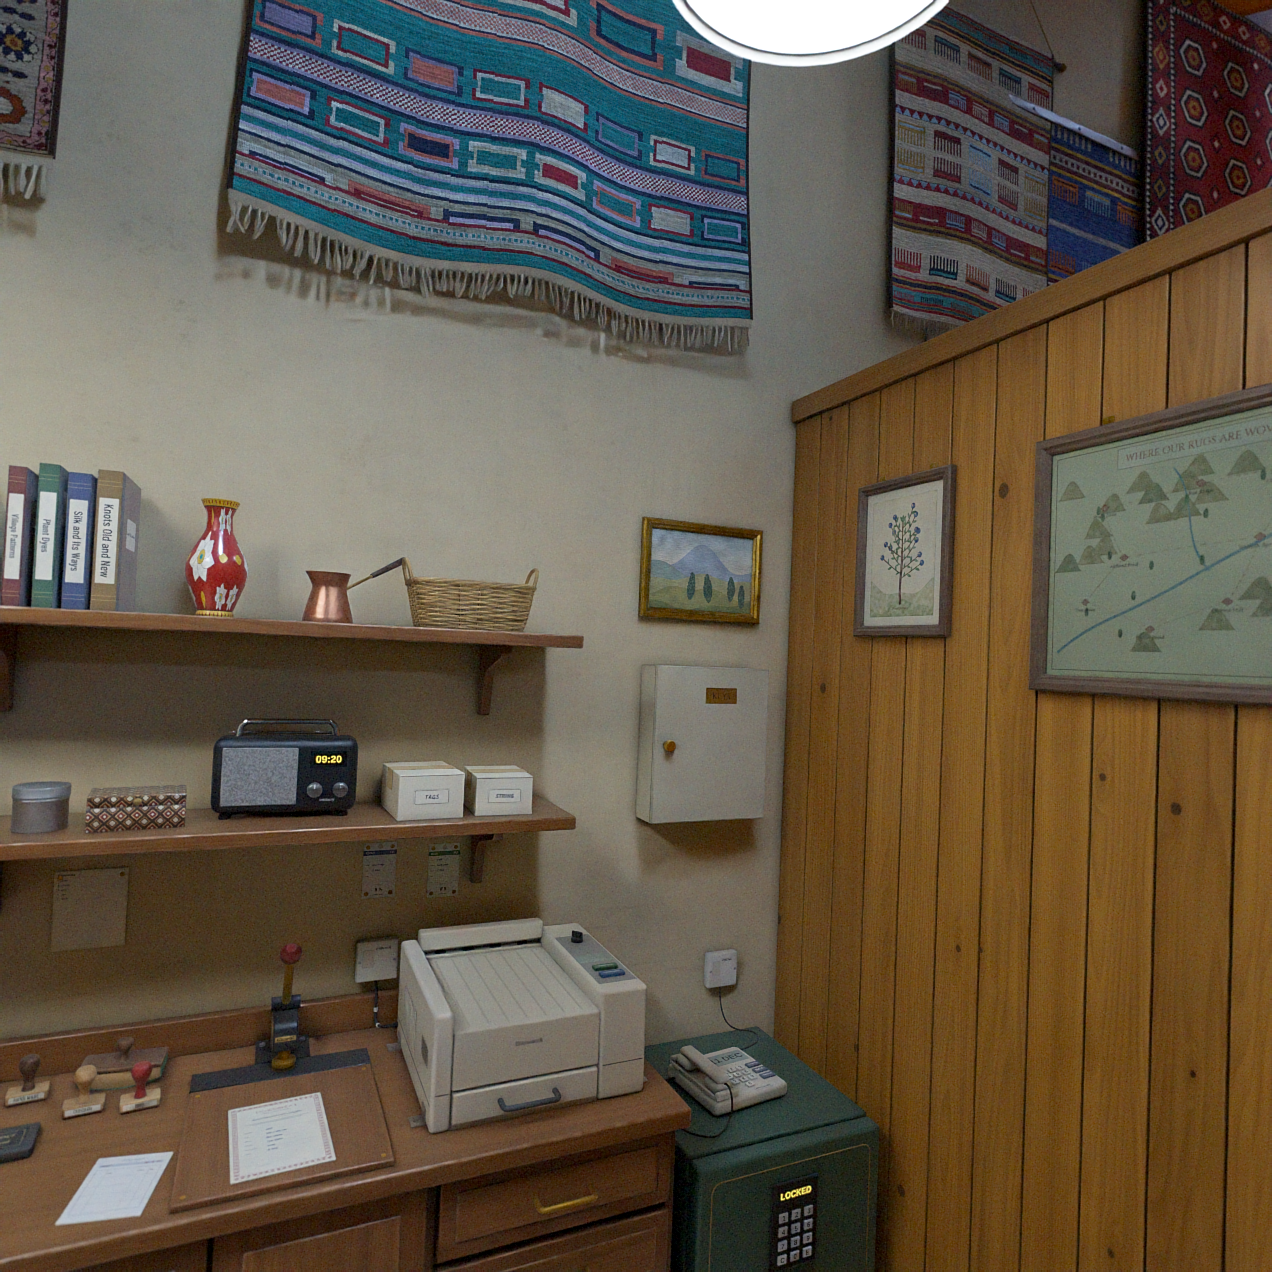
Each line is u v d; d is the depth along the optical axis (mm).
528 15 1844
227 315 1654
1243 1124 1155
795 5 1045
